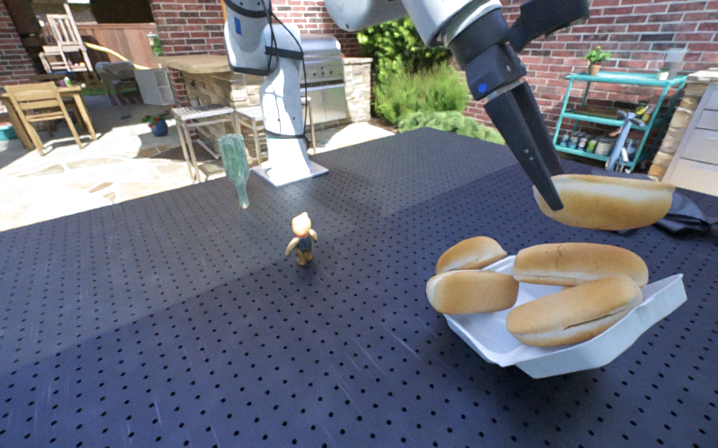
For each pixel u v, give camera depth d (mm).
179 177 3495
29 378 457
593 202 333
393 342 493
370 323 526
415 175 1064
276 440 378
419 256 680
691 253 663
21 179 3573
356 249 708
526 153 324
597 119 3136
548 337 395
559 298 409
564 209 341
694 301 549
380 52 4827
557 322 383
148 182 3396
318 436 380
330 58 4721
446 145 1333
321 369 457
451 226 780
